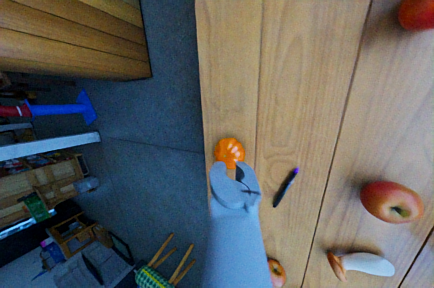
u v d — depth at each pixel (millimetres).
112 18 1160
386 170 258
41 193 2845
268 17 276
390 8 205
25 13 810
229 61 335
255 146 373
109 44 1165
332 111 271
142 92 1687
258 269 122
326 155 297
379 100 237
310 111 288
